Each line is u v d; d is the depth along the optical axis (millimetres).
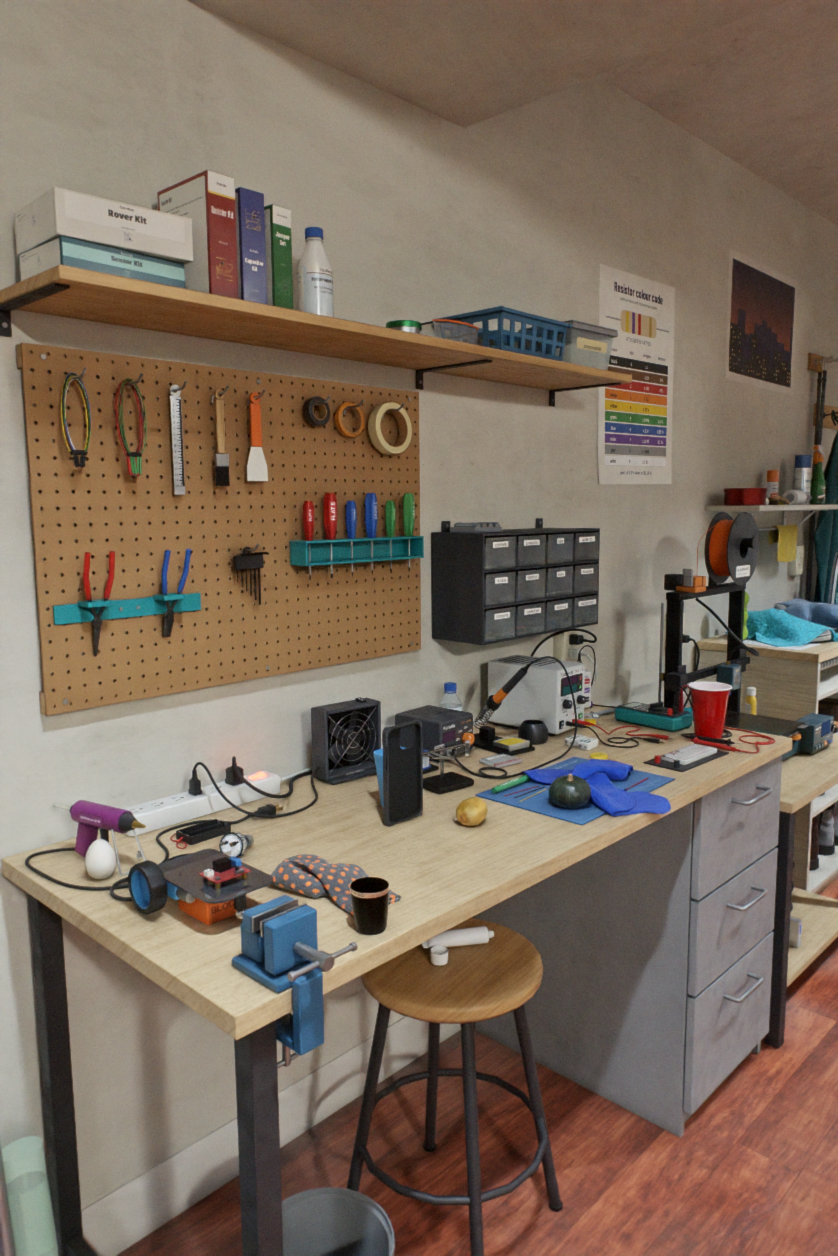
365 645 1846
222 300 1302
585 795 1521
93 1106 1514
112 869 1262
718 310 2903
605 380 2099
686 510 2865
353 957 1044
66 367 1343
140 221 1241
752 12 1508
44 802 1404
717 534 2399
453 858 1332
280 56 1600
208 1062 1681
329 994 1896
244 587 1614
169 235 1272
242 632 1650
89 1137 1513
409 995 1424
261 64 1573
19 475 1332
